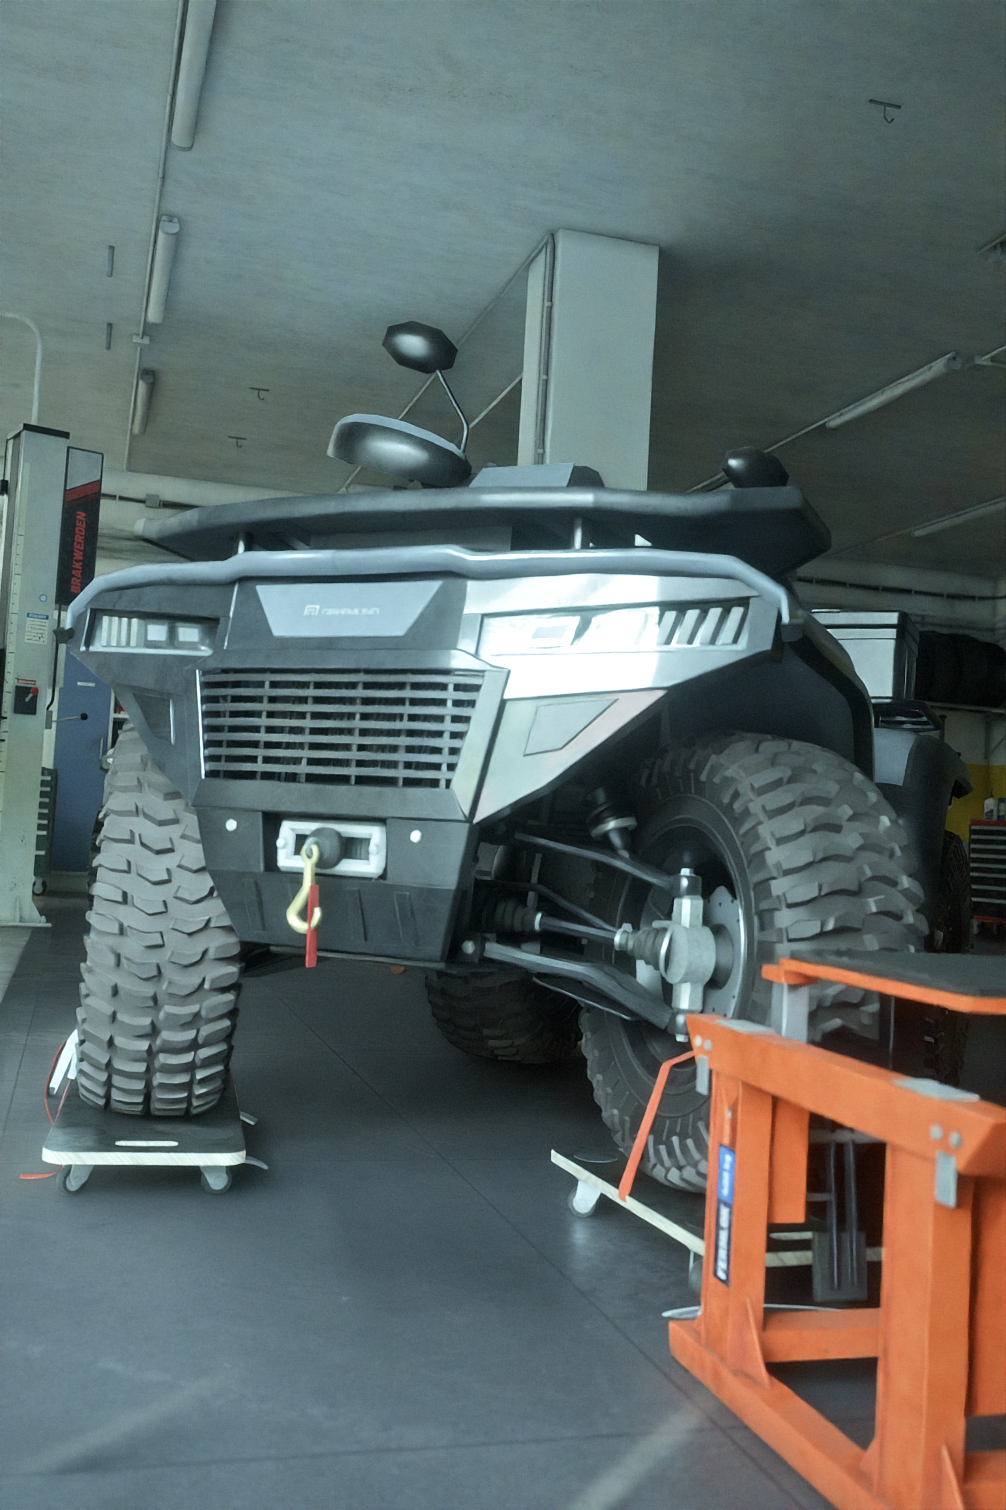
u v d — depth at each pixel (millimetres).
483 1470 1353
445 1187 2412
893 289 6561
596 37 4637
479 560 1913
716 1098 1626
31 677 7231
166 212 6182
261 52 4846
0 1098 2928
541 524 2095
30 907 7206
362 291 6966
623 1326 1775
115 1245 1985
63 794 10238
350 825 1983
